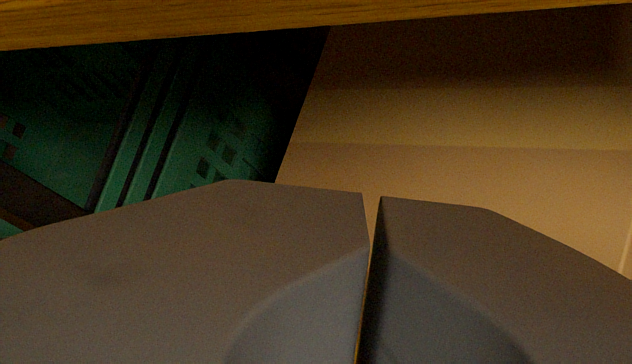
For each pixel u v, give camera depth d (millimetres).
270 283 88
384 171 917
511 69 887
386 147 926
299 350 94
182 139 1145
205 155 1199
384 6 347
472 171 866
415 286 98
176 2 389
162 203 110
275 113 1294
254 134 1268
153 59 1119
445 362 94
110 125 1483
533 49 883
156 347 75
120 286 84
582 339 84
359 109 963
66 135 1528
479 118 884
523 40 892
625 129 804
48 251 90
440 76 926
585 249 781
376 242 124
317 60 1404
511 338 84
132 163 1103
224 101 1216
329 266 95
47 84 1466
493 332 86
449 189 871
